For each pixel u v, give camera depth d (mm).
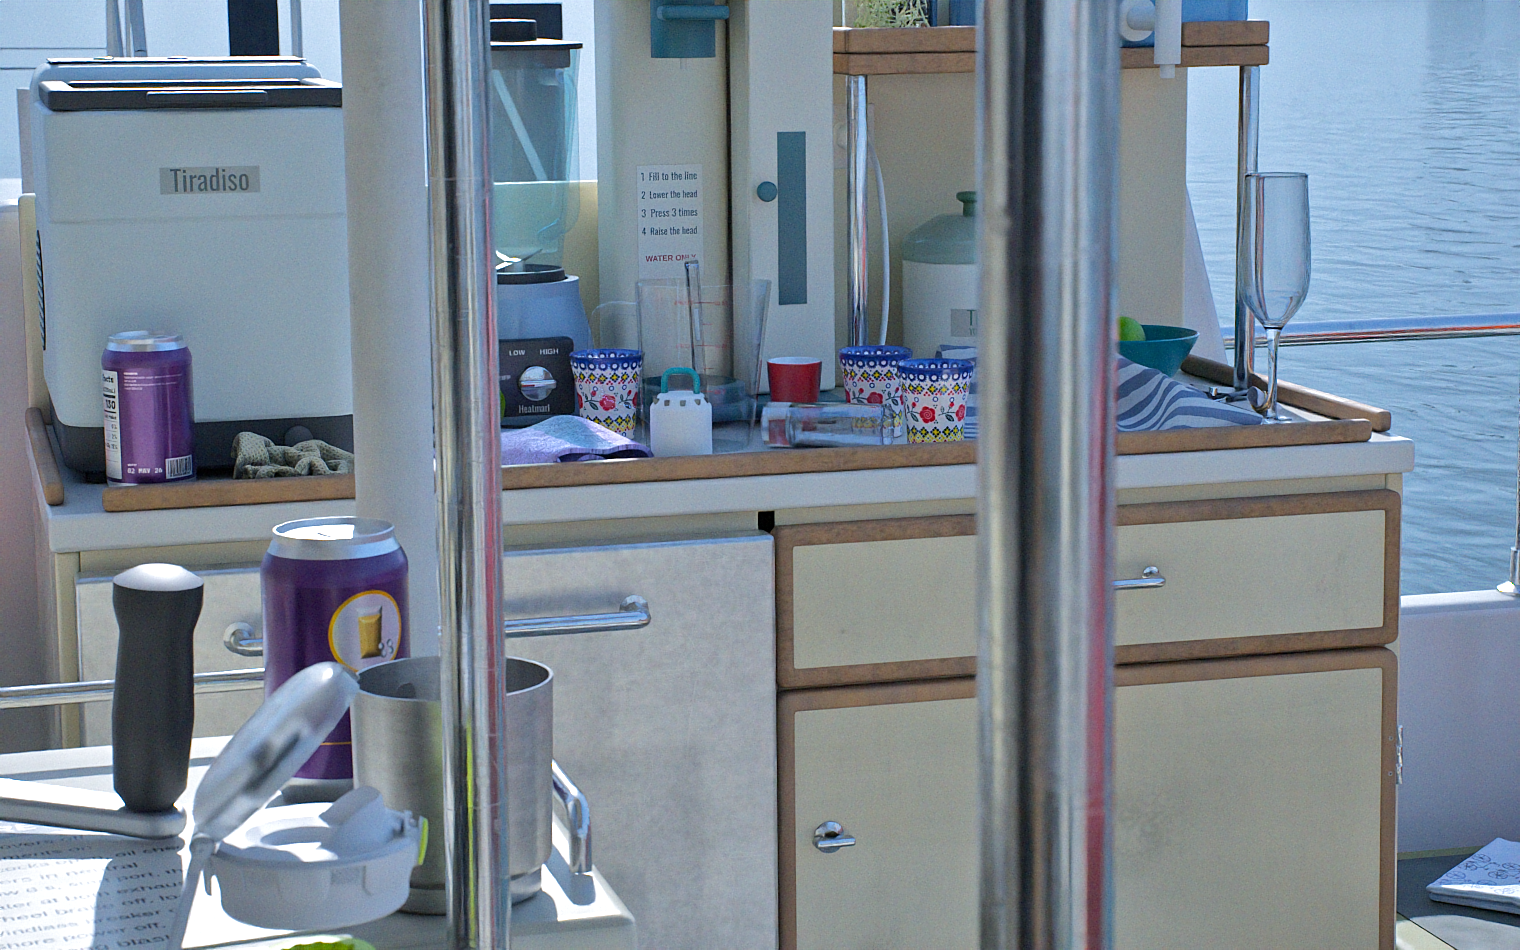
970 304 2739
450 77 1092
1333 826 2535
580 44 2606
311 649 1340
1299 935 2541
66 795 1314
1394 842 2551
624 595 2315
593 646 2314
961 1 2795
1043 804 531
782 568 2369
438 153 1098
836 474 2378
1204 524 2465
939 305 2747
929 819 2435
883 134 2837
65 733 2255
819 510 2391
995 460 527
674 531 2360
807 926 2419
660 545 2318
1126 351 2777
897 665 2407
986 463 529
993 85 518
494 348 1114
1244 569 2480
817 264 2662
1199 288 2995
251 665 2244
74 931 1185
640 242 2676
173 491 2238
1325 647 2511
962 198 2777
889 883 2434
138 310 2330
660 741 2339
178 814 1302
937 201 2861
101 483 2359
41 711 2745
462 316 1105
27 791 1316
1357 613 2514
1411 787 3138
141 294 2329
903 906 2440
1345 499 2494
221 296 2346
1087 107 515
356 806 1000
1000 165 518
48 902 1223
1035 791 531
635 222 2673
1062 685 528
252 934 1177
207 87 2343
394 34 1403
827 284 2667
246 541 2263
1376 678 2527
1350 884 2547
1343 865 2543
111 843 1303
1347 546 2502
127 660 1283
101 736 2222
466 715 1127
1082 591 527
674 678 2335
